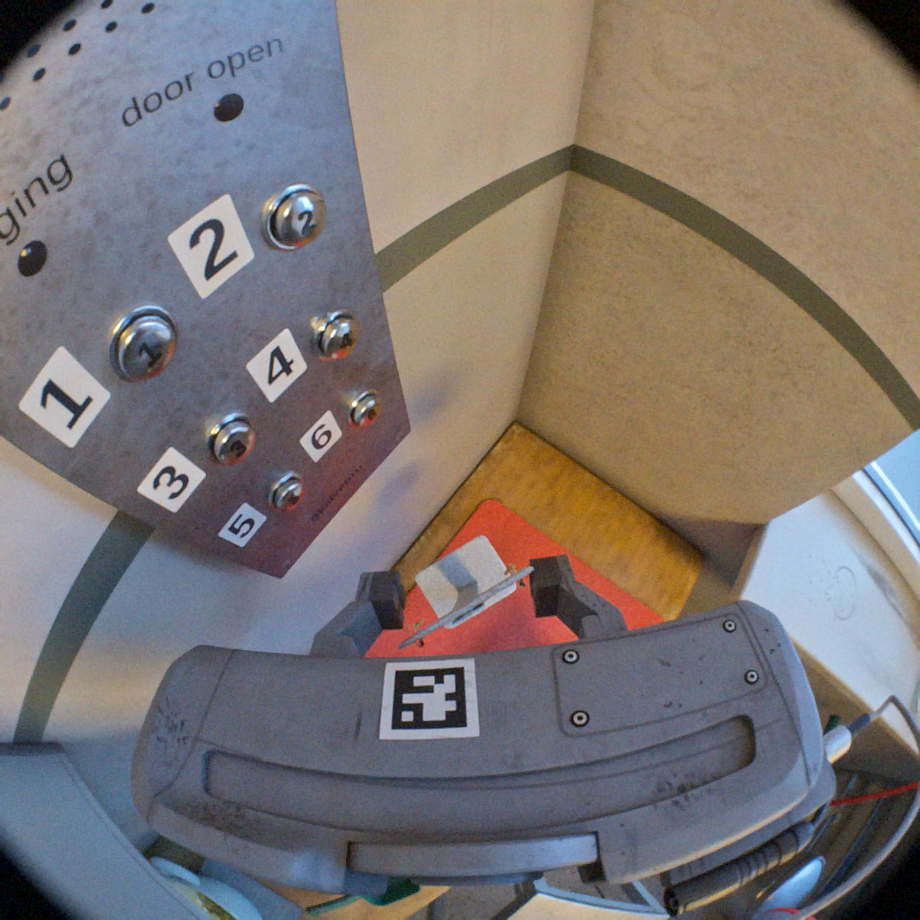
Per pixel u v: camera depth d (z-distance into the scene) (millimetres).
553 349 425
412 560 512
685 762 64
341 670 100
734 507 399
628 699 82
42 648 83
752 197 162
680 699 78
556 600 138
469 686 93
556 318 385
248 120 57
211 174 60
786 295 195
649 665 90
